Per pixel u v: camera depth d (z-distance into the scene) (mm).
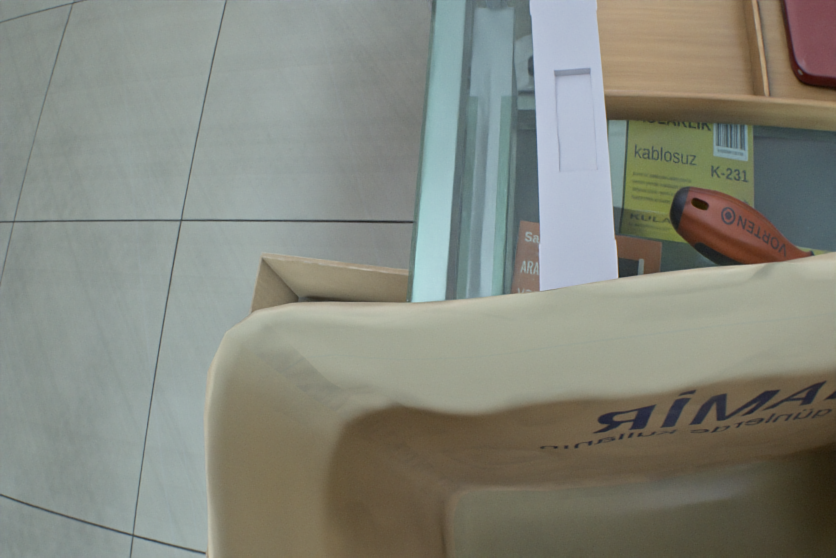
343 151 1502
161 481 1389
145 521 1373
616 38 356
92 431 1463
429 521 263
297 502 128
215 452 100
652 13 355
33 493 1458
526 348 111
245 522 105
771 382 146
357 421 163
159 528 1361
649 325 105
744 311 101
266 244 1484
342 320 102
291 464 129
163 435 1417
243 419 110
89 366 1512
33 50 1881
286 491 124
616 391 143
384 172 1464
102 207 1630
